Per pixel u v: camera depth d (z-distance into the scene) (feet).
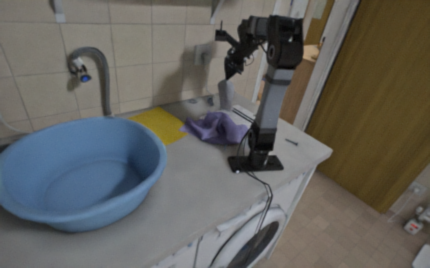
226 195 2.282
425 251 5.455
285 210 3.939
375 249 5.409
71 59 2.486
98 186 2.155
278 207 3.421
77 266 1.595
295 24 2.095
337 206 6.347
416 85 5.025
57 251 1.659
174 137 2.948
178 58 3.383
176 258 2.328
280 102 2.305
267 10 3.949
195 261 2.700
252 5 3.701
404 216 6.268
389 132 5.638
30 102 2.546
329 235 5.556
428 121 5.017
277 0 3.943
